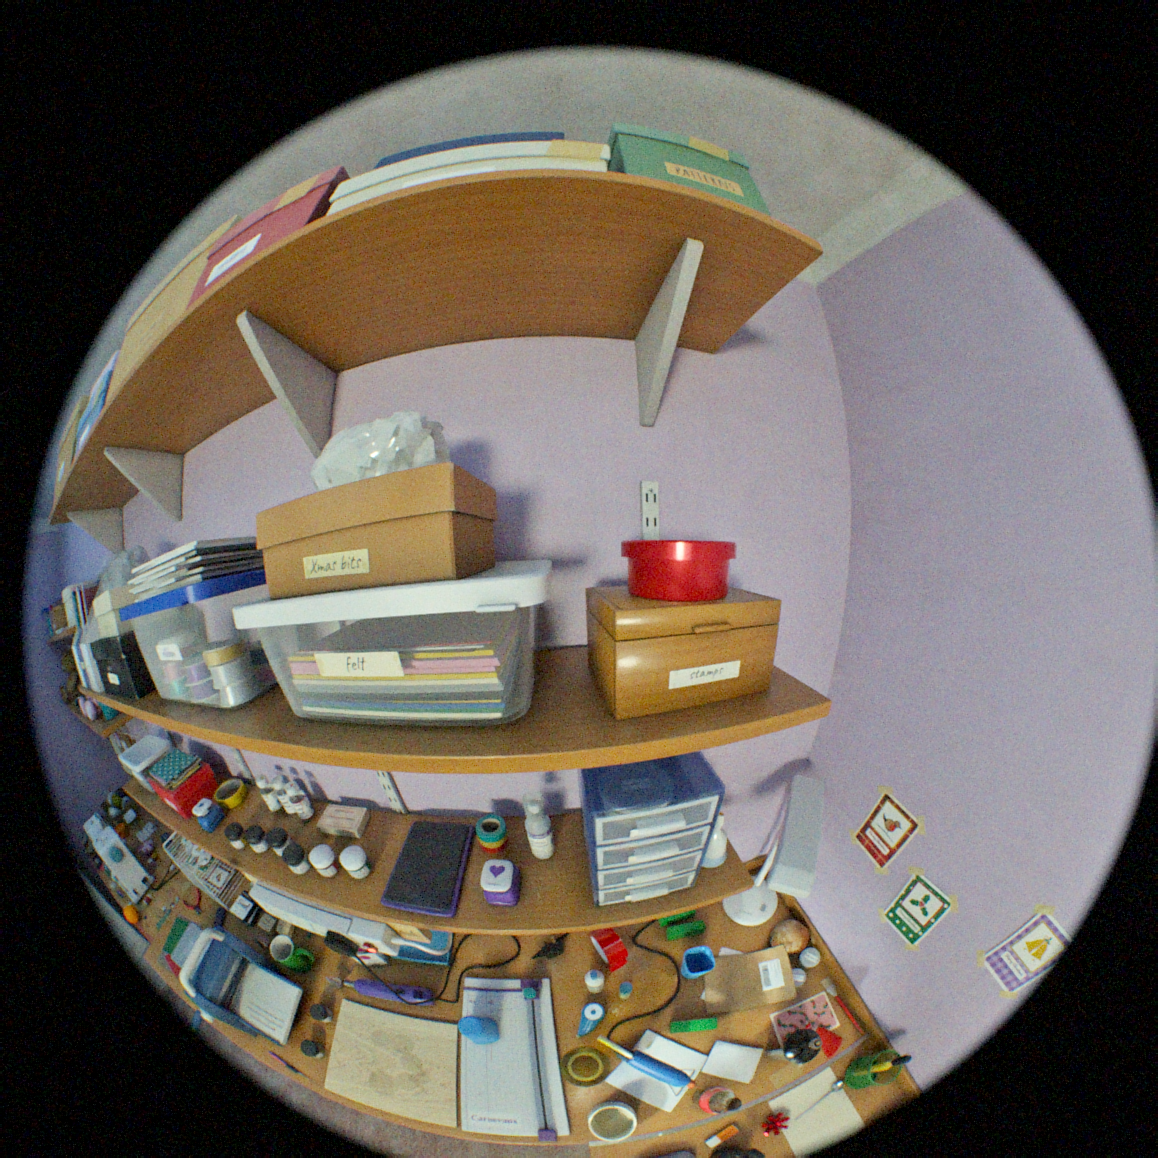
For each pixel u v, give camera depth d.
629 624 0.224
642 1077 0.167
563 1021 0.307
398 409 0.314
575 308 0.259
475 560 0.252
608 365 0.341
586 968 0.442
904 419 0.278
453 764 0.195
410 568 0.201
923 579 0.313
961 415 0.178
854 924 0.314
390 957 0.380
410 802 0.466
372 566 0.197
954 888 0.154
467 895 0.318
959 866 0.164
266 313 0.104
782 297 0.322
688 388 0.361
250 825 0.296
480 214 0.104
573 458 0.370
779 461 0.406
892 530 0.361
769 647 0.259
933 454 0.249
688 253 0.152
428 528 0.195
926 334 0.167
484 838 0.390
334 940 0.196
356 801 0.453
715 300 0.226
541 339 0.318
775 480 0.413
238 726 0.175
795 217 0.182
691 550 0.229
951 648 0.266
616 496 0.390
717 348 0.329
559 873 0.371
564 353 0.328
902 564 0.351
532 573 0.199
